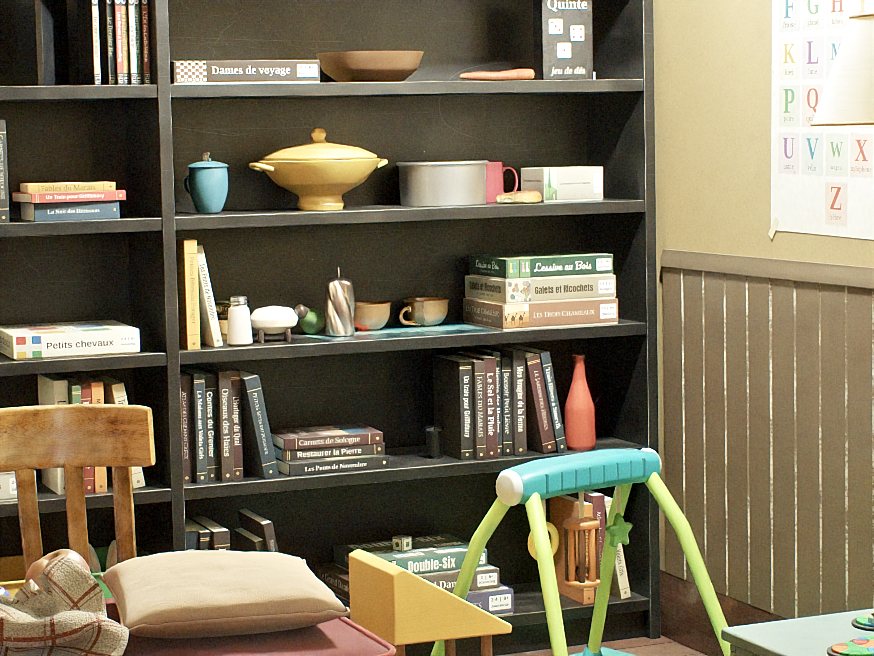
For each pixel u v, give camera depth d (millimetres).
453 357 4909
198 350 4536
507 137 5104
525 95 5114
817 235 4362
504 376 4870
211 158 4817
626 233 5023
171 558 2543
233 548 4912
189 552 2566
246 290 4875
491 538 5172
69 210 4433
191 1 4770
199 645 2383
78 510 3239
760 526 4618
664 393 4991
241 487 4594
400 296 5027
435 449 4856
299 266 4921
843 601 4329
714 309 4751
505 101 5094
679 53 4854
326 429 4827
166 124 4460
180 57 4770
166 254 4483
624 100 4994
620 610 4990
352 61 4679
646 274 4942
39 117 4656
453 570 4848
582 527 4357
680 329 4901
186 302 4538
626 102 4985
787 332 4472
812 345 4384
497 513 4304
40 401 4609
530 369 4874
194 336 4551
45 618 2287
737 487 4700
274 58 4857
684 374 4897
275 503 4944
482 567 4879
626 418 5076
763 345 4563
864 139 4183
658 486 4449
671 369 4952
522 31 5098
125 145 4731
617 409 5117
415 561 4803
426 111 5016
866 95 3422
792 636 3140
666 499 4443
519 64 5101
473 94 4890
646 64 4897
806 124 4375
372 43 4949
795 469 4475
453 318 5086
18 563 4688
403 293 5030
